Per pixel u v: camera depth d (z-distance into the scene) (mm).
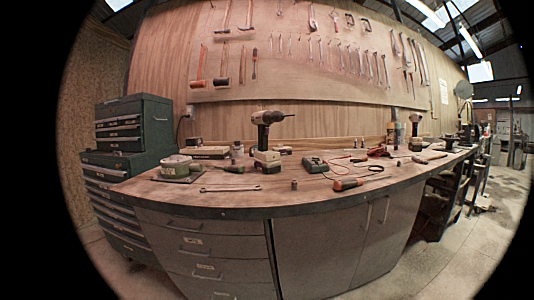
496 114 2504
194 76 852
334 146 1080
